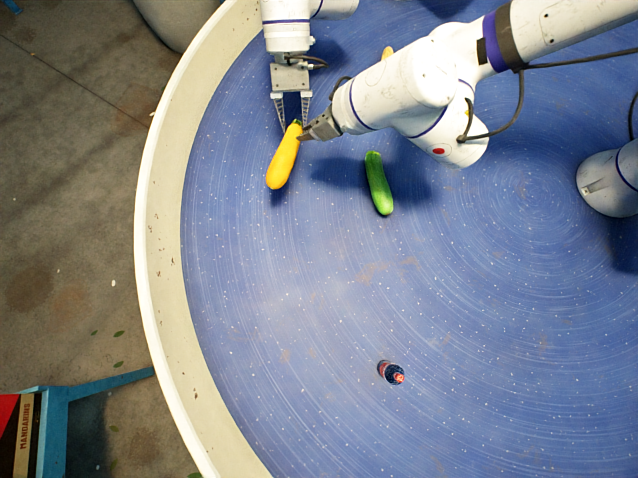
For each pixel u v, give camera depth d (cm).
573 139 98.6
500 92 102.8
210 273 84.4
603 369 80.2
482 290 84.9
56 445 88.9
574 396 78.2
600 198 88.9
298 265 85.6
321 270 85.4
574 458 74.5
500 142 97.6
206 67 95.2
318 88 101.3
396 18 110.3
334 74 103.0
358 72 103.5
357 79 53.2
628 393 78.8
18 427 81.7
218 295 82.9
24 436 82.5
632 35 110.9
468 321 82.6
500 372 79.4
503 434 75.5
